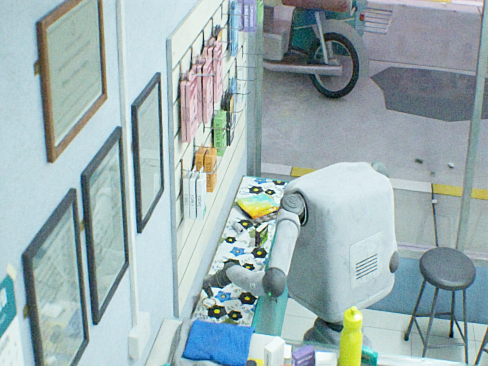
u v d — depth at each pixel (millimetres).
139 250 2306
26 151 1477
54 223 1602
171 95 2498
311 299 3026
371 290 3041
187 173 2685
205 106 2721
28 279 1500
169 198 2623
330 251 2885
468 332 4217
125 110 2037
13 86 1400
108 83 1926
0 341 1411
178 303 2784
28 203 1503
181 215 2741
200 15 2810
